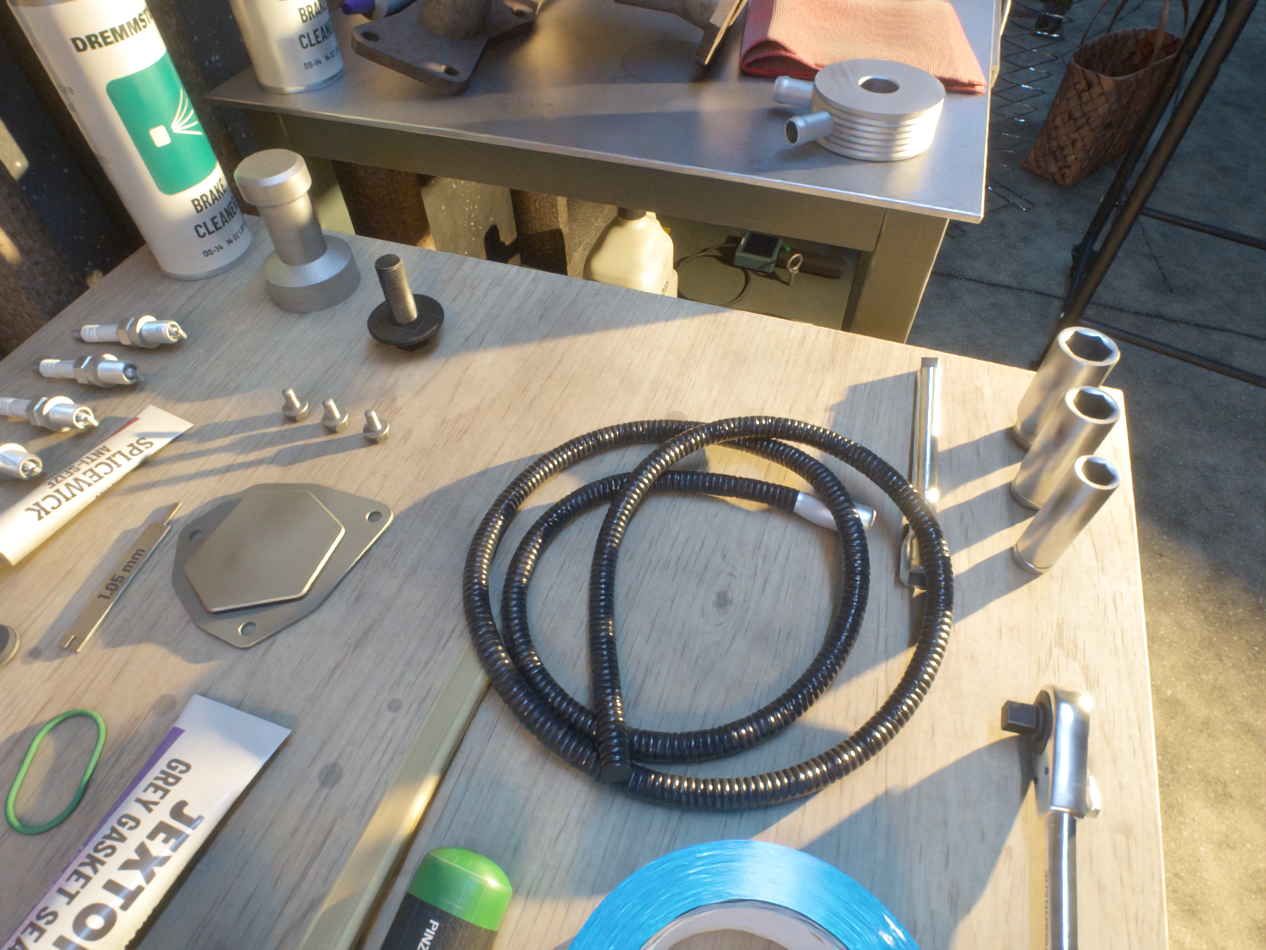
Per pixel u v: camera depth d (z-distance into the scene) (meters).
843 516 0.322
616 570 0.338
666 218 1.586
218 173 0.462
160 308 0.467
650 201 0.490
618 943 0.203
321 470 0.379
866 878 0.256
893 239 0.452
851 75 0.455
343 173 0.826
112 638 0.320
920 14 0.575
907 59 0.521
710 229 1.557
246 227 0.499
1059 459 0.324
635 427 0.378
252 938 0.248
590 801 0.275
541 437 0.390
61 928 0.227
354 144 0.534
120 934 0.234
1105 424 0.303
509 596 0.317
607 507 0.360
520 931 0.248
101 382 0.412
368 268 0.487
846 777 0.278
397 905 0.254
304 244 0.439
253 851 0.265
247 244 0.498
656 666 0.308
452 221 1.111
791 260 1.377
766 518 0.354
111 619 0.326
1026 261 1.802
